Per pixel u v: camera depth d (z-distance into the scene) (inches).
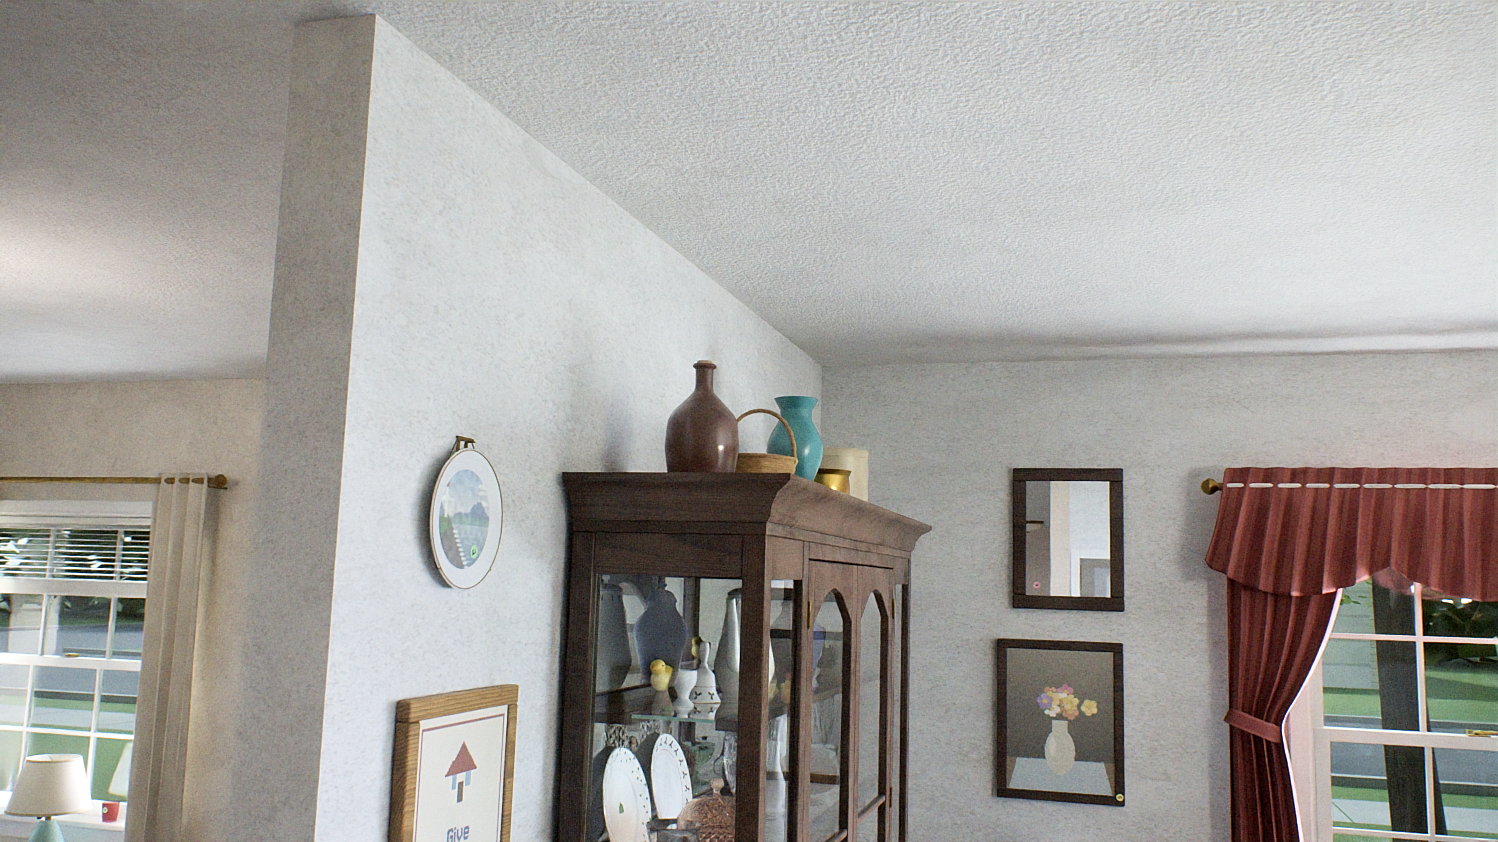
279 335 59.37
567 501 81.21
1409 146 73.95
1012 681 141.71
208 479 172.28
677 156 79.41
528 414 75.86
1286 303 114.25
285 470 58.22
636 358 93.35
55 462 185.56
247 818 56.22
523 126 74.91
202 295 124.19
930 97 68.66
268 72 67.87
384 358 60.80
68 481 179.09
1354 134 72.30
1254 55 62.14
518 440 74.54
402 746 61.05
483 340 70.47
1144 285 109.11
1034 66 64.21
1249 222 89.87
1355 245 94.92
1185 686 137.17
